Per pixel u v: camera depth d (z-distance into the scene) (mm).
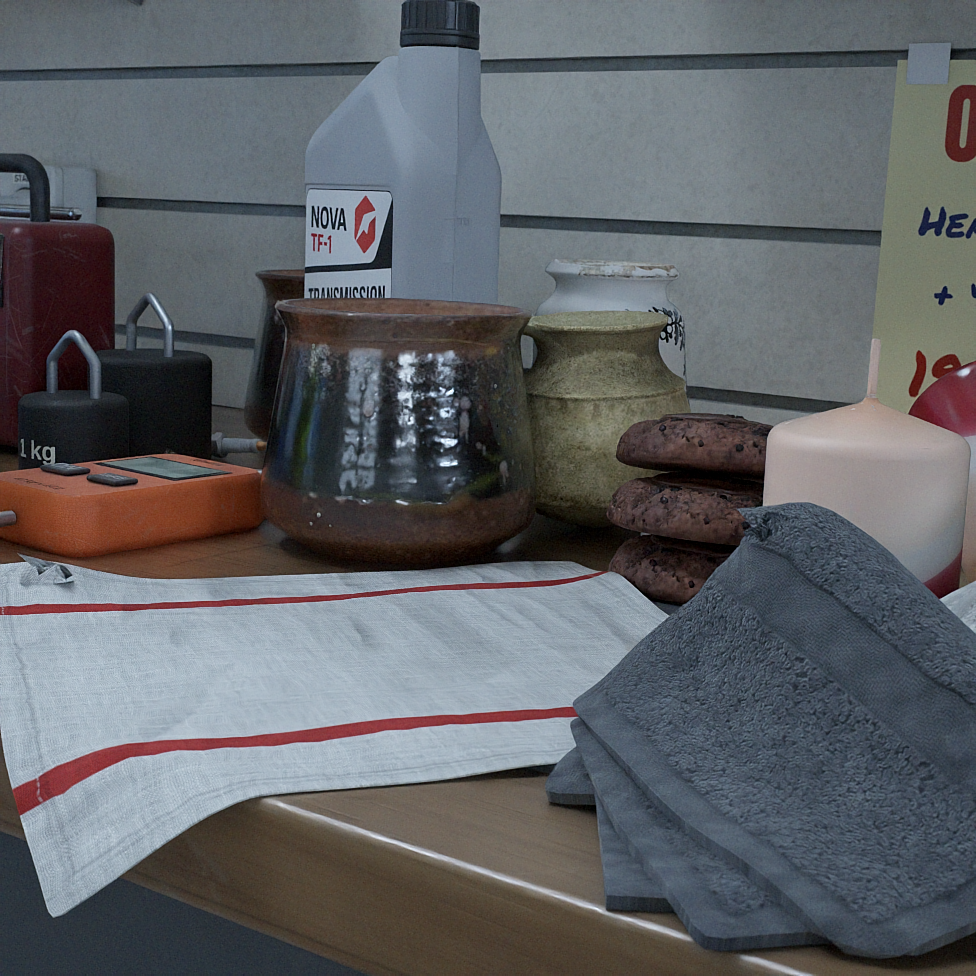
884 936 369
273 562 747
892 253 945
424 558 748
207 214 1262
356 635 614
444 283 858
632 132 1037
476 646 605
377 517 727
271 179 1220
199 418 960
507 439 751
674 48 1013
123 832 462
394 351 726
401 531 729
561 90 1064
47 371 881
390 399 726
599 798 445
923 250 934
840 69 952
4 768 522
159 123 1281
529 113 1080
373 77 871
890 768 416
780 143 979
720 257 1011
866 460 551
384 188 860
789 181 979
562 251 1078
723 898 386
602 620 650
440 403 729
